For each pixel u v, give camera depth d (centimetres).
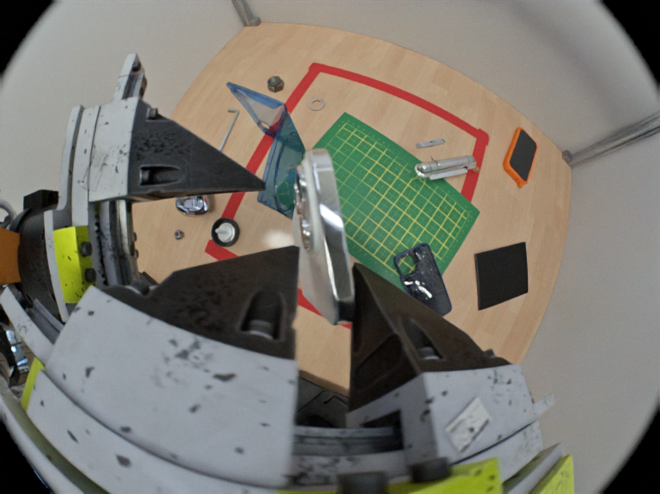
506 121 39.1
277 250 8.2
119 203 6.8
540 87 26.0
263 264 6.6
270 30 45.3
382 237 41.0
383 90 41.9
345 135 42.1
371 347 6.1
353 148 41.9
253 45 45.5
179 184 7.5
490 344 38.5
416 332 5.7
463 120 40.2
